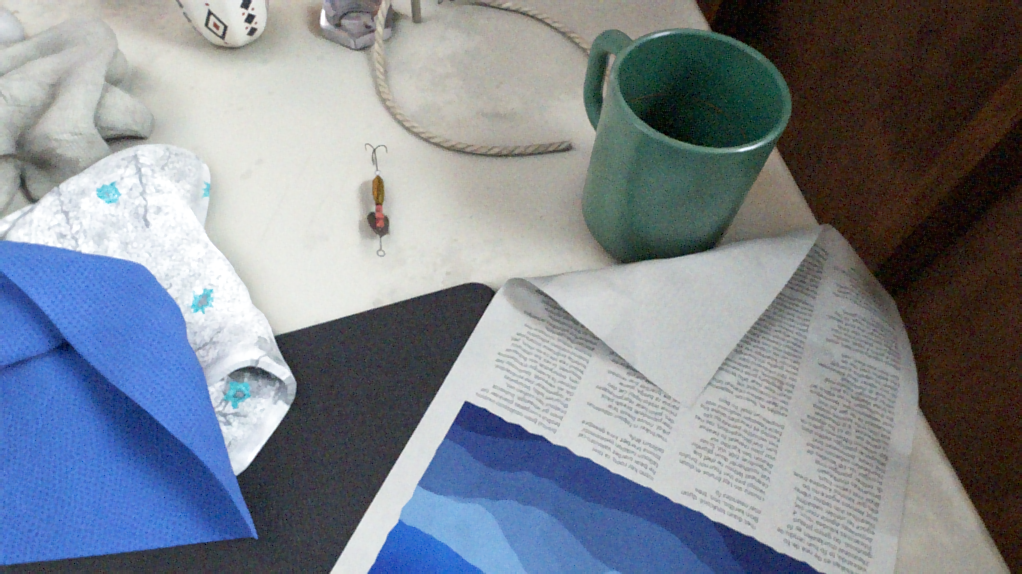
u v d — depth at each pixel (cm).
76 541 26.5
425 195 37.4
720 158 27.6
